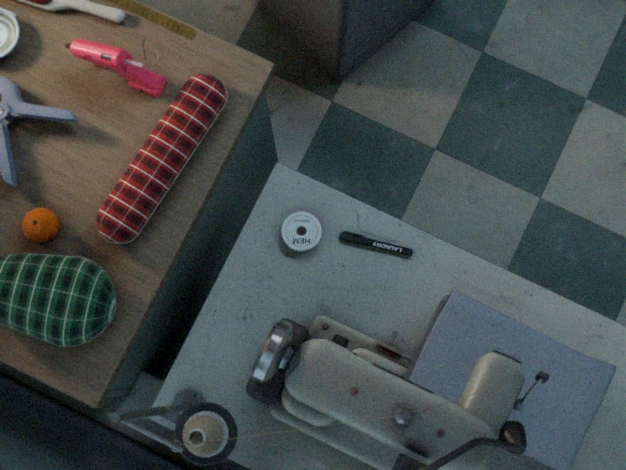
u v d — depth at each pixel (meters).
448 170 2.531
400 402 1.401
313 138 2.550
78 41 1.577
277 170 1.758
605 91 2.561
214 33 2.600
